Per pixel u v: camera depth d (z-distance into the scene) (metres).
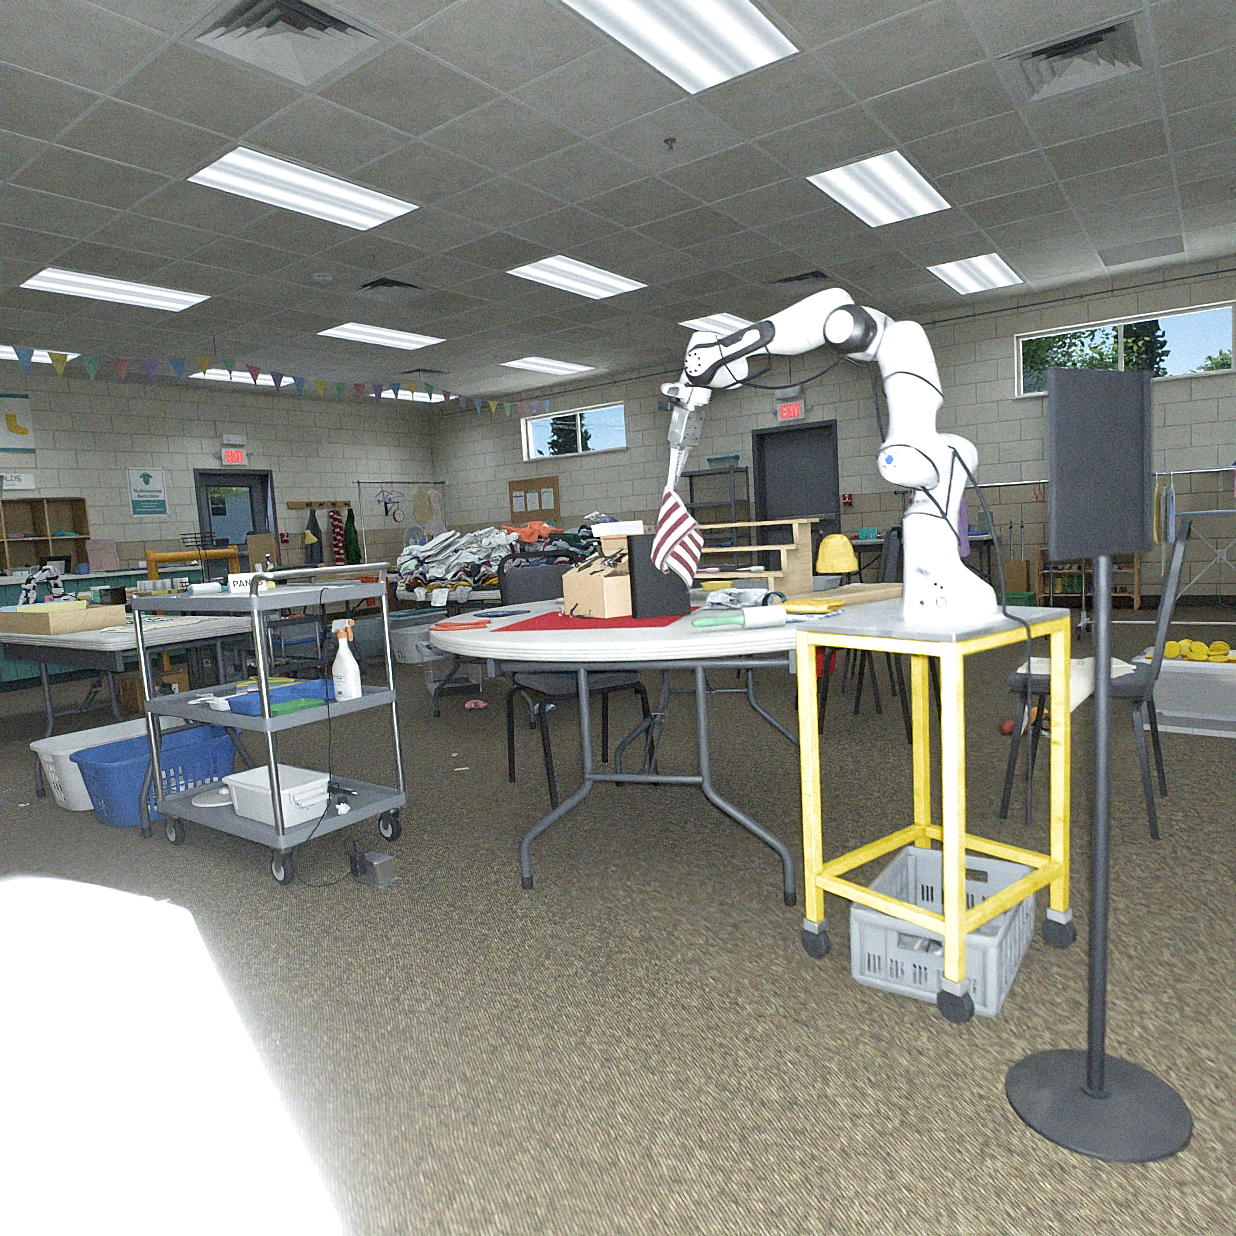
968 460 1.751
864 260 6.574
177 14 2.999
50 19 2.955
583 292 6.995
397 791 2.813
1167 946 1.826
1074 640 6.014
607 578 2.414
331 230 5.247
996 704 4.217
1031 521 8.159
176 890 2.491
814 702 1.826
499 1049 1.623
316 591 2.495
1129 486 1.278
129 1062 0.145
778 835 2.653
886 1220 1.160
